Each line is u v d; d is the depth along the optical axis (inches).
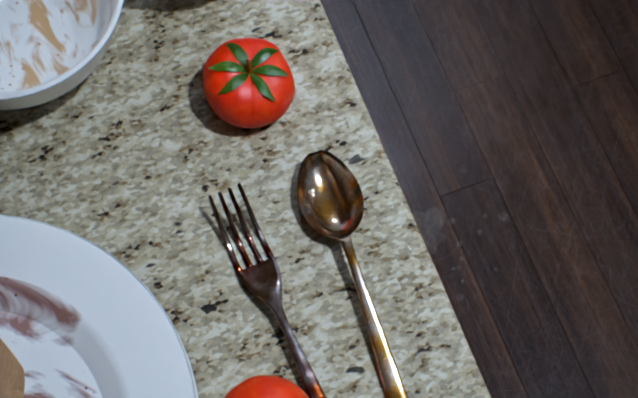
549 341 67.03
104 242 30.63
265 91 30.39
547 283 68.27
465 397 29.20
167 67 32.47
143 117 31.92
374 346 29.34
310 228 30.79
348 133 31.77
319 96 32.17
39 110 31.99
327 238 30.69
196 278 30.29
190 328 29.81
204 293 30.14
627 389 66.05
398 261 30.47
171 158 31.49
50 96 30.20
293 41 32.77
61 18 32.74
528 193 70.29
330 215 30.80
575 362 66.60
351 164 31.44
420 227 69.49
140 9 33.13
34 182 31.23
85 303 28.82
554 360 66.64
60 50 32.38
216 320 29.89
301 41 32.78
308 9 33.14
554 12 74.73
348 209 30.78
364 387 29.28
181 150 31.58
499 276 68.42
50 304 28.97
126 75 32.38
